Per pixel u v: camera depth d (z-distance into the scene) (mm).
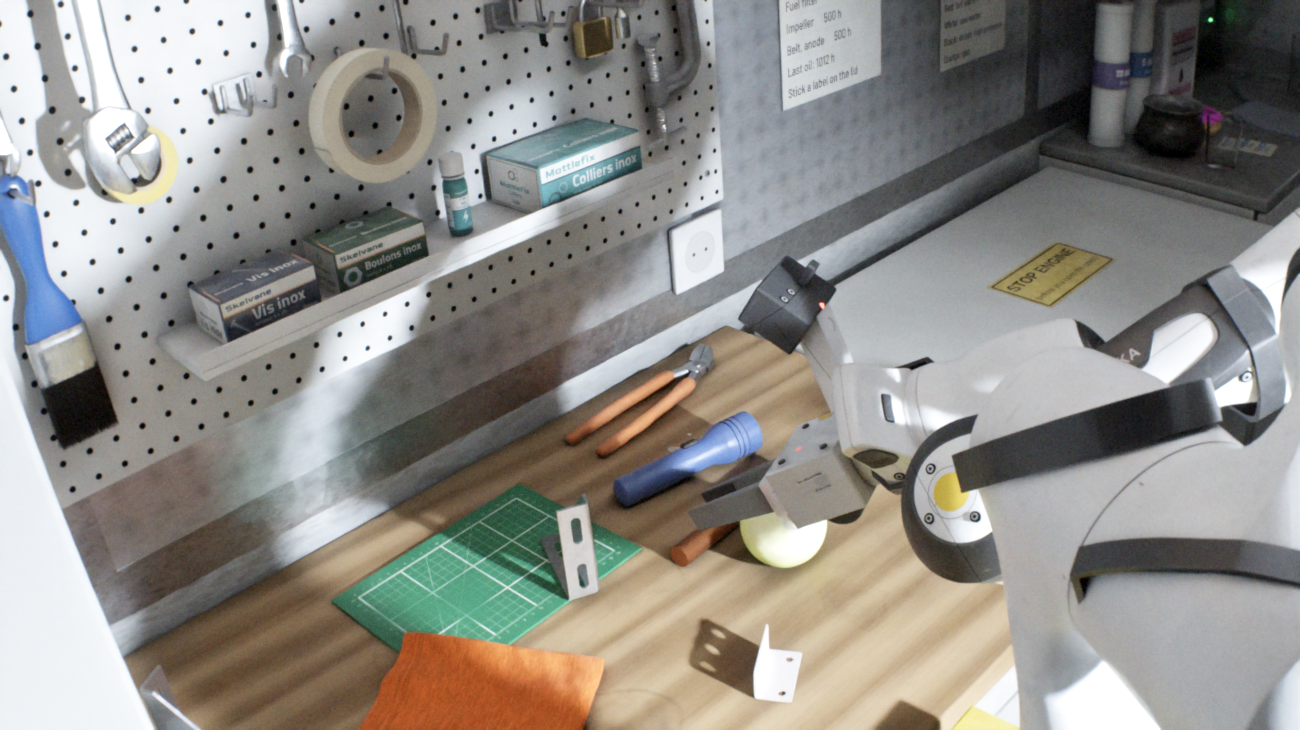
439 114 1061
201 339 916
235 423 1009
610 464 1238
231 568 1078
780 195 1495
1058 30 1895
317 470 1117
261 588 1092
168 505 1008
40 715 341
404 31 972
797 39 1416
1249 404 689
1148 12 1872
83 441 905
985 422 549
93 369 865
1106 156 1882
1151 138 1853
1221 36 2339
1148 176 1832
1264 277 640
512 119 1123
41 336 827
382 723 925
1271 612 386
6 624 324
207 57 880
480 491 1211
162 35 846
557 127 1167
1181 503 435
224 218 939
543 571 1086
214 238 938
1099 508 463
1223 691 390
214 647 1020
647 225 1305
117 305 893
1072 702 524
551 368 1302
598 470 1230
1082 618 471
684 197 1333
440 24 1028
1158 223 1707
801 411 1302
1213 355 627
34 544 325
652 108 1252
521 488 1206
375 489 1177
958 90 1722
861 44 1511
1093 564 447
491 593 1063
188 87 877
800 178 1513
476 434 1253
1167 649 414
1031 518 501
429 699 942
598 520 1154
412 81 962
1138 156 1877
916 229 1755
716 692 939
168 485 1003
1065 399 508
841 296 1556
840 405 798
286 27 898
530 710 923
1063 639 516
